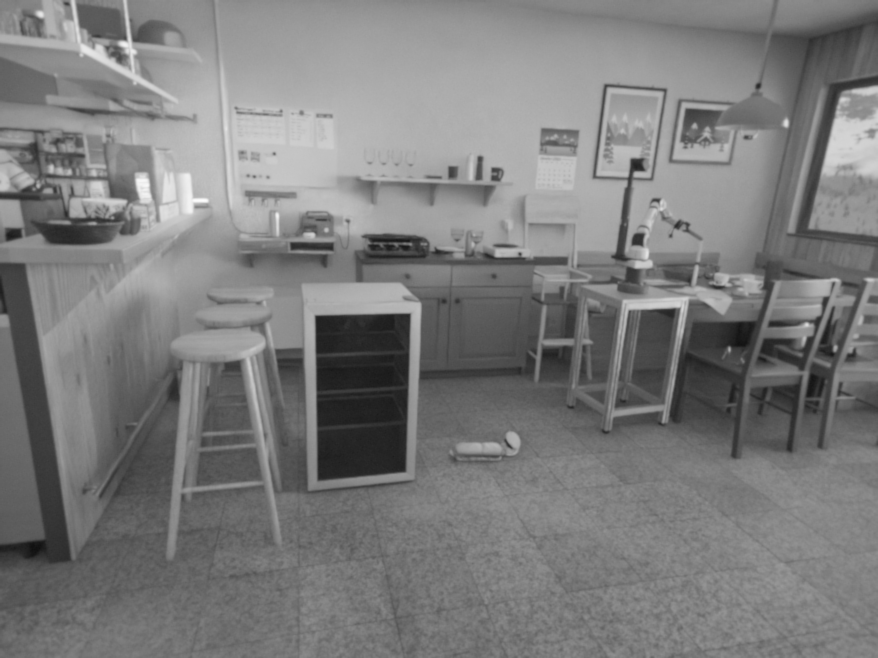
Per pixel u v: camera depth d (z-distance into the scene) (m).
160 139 3.401
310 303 2.241
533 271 3.788
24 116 3.216
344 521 2.262
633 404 3.588
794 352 3.282
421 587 1.923
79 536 2.028
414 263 3.561
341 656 1.644
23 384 1.796
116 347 2.457
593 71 3.921
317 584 1.918
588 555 2.127
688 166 4.300
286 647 1.667
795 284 2.702
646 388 3.877
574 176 4.098
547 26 3.762
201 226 3.587
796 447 3.040
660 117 4.117
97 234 1.774
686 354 3.230
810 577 2.080
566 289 3.862
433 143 3.791
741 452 2.932
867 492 2.684
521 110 3.874
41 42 1.851
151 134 3.383
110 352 2.383
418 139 3.760
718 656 1.713
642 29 3.923
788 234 4.422
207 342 2.011
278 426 3.062
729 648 1.745
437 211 3.927
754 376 2.857
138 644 1.664
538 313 4.341
